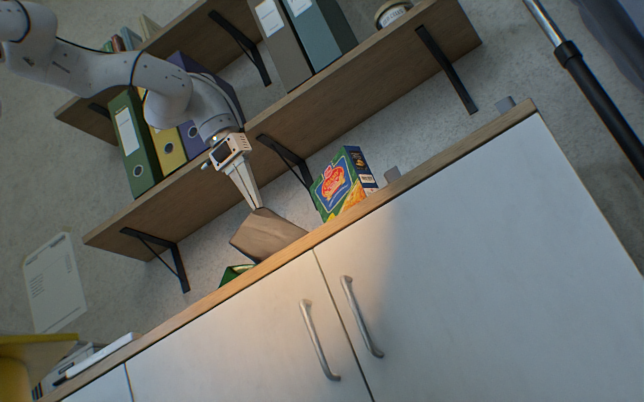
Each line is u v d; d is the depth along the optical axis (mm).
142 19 2002
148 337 1251
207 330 1197
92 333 1982
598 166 1450
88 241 1751
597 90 1188
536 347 938
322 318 1100
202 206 1809
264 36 1650
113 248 1824
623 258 918
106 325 1966
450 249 1033
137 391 1232
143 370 1238
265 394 1111
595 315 915
